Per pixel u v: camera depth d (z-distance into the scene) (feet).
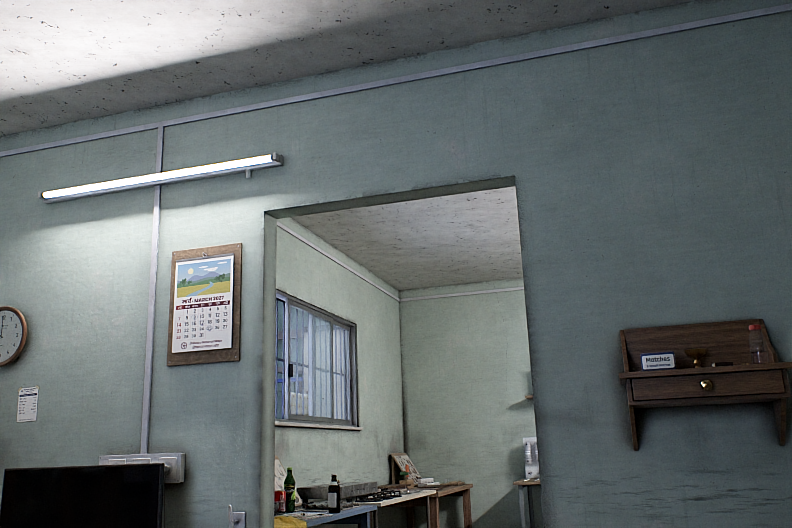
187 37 9.416
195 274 10.148
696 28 8.926
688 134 8.655
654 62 8.992
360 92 10.147
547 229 8.881
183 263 10.251
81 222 11.062
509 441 22.156
